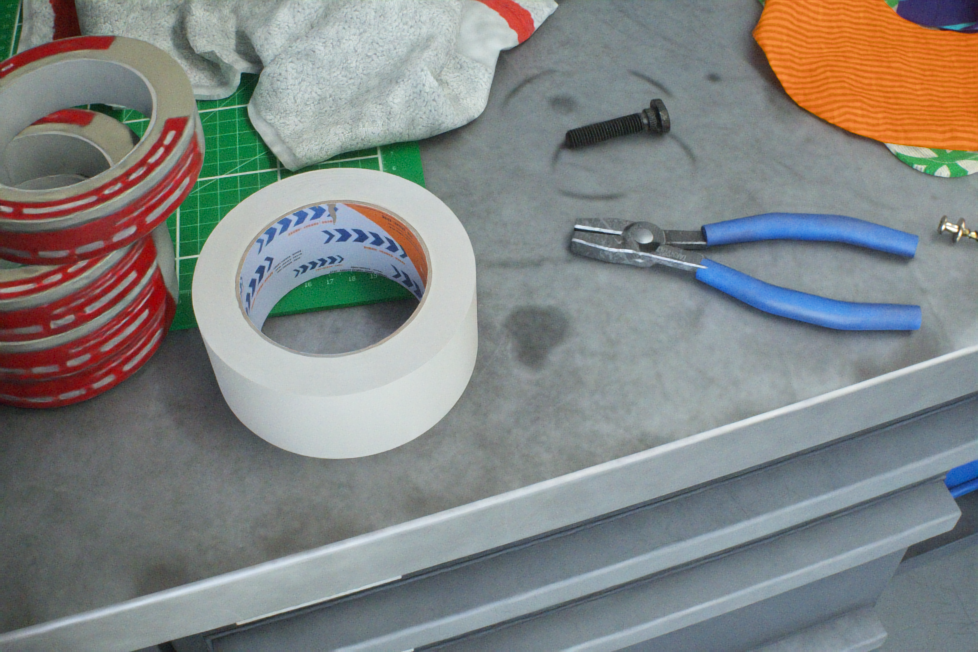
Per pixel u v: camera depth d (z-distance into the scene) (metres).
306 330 0.546
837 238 0.566
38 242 0.458
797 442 0.539
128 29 0.639
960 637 1.342
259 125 0.617
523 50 0.661
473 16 0.645
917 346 0.534
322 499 0.493
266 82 0.612
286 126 0.614
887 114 0.615
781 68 0.636
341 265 0.557
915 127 0.608
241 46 0.653
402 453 0.506
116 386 0.529
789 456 0.653
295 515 0.489
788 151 0.610
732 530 0.638
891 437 0.668
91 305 0.478
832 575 0.819
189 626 0.491
